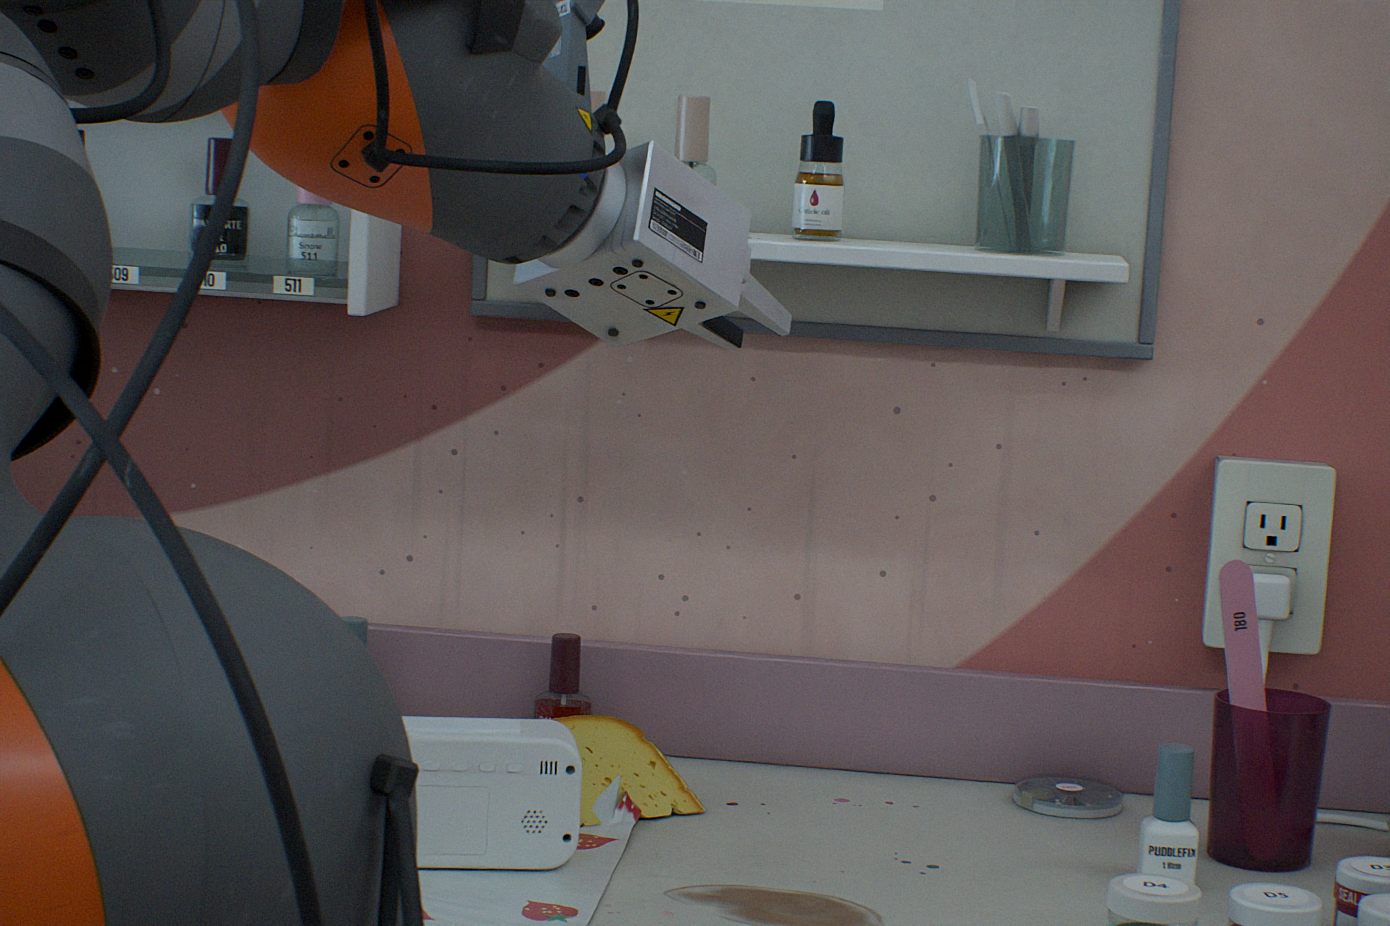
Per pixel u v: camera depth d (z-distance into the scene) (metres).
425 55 1.258
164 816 0.748
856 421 1.678
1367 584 1.656
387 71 1.202
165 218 1.693
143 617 0.768
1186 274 1.643
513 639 1.697
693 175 1.420
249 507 1.729
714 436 1.689
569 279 1.419
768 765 1.687
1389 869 1.368
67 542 0.783
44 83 0.898
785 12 1.635
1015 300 1.643
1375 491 1.648
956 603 1.686
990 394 1.666
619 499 1.701
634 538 1.703
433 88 1.263
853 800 1.613
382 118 1.227
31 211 0.853
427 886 1.386
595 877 1.419
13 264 0.835
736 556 1.698
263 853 0.772
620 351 1.688
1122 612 1.675
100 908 0.739
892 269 1.649
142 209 1.694
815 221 1.585
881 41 1.631
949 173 1.637
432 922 1.327
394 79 1.256
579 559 1.709
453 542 1.717
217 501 1.731
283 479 1.724
